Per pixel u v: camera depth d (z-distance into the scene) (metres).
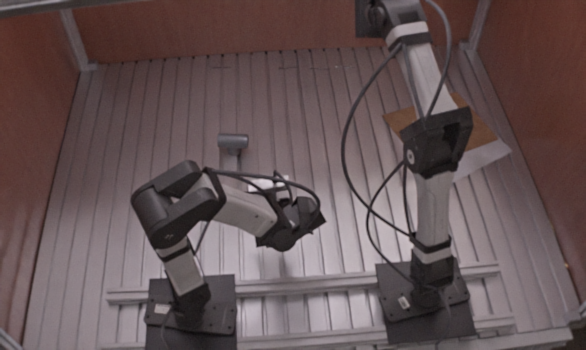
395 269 1.108
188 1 1.542
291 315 1.195
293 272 1.258
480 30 1.669
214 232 1.322
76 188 1.401
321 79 1.642
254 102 1.600
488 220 1.341
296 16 1.620
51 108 1.428
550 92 1.286
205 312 1.149
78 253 1.285
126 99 1.597
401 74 1.658
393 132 1.514
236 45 1.693
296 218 1.059
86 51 1.649
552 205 1.324
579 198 1.191
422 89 0.883
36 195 1.304
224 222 0.917
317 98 1.610
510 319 1.156
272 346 1.121
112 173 1.430
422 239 1.045
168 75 1.658
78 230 1.324
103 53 1.663
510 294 1.220
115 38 1.621
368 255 1.284
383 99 1.592
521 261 1.271
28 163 1.264
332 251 1.291
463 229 1.326
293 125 1.529
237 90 1.631
